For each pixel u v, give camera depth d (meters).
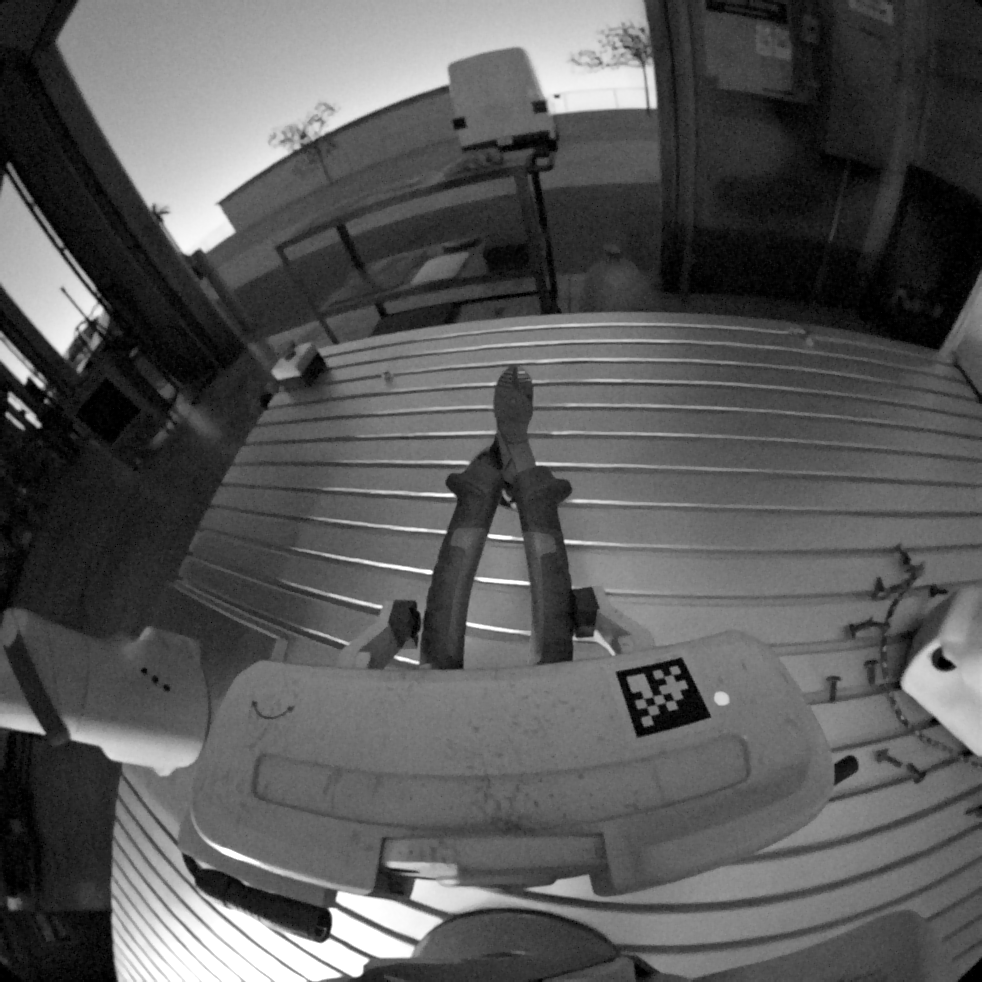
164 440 2.396
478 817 0.065
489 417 0.419
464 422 0.424
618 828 0.055
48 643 0.136
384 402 0.487
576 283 1.948
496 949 0.121
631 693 0.091
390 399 0.487
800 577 0.232
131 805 0.209
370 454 0.435
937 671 0.115
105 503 2.245
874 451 0.269
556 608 0.144
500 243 1.152
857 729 0.147
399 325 1.772
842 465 0.268
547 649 0.137
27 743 0.910
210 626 0.327
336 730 0.086
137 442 2.180
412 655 0.285
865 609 0.194
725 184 1.112
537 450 0.375
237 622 0.322
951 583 0.161
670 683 0.091
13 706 0.081
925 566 0.178
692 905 0.122
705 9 0.439
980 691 0.066
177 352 2.669
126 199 1.323
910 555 0.196
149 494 1.986
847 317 1.321
